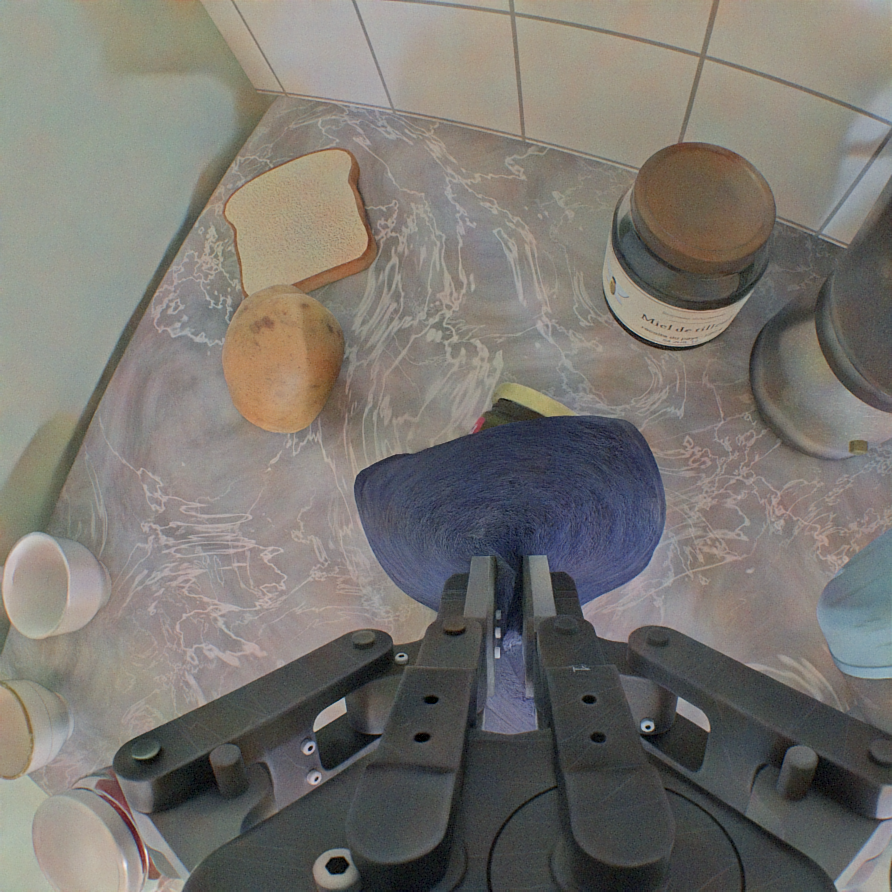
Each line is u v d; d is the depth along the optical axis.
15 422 0.349
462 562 0.167
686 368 0.321
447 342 0.352
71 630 0.316
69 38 0.269
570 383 0.332
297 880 0.056
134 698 0.335
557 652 0.103
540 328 0.343
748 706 0.080
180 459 0.369
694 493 0.304
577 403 0.328
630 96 0.294
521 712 0.178
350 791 0.072
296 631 0.327
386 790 0.062
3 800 0.416
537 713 0.112
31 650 0.358
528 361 0.340
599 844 0.052
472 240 0.366
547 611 0.121
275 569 0.338
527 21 0.273
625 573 0.243
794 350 0.255
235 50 0.391
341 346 0.325
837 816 0.061
